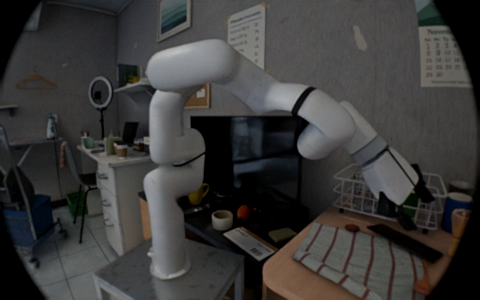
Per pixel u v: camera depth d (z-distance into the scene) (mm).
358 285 318
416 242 433
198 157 613
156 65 418
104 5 2255
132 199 1338
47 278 1131
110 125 2600
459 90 570
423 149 670
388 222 561
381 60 732
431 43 610
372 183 424
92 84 2267
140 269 605
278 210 902
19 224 1203
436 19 579
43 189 2102
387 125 744
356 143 428
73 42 2173
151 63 423
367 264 395
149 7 1883
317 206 966
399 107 711
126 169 1294
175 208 568
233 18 1190
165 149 530
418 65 651
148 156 1434
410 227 389
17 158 1888
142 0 1978
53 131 1905
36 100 1982
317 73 907
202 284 558
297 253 414
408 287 316
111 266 606
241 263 667
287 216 875
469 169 566
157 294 514
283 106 394
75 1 2056
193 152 593
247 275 912
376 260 404
